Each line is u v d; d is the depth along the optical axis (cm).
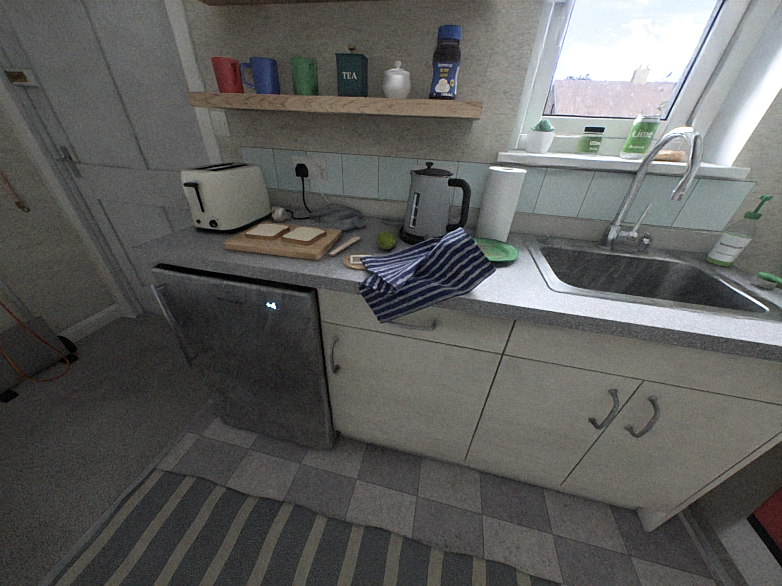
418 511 103.3
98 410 132.8
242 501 102.8
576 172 92.2
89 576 85.0
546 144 93.3
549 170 93.7
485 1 77.0
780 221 87.1
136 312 193.9
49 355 149.8
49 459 113.5
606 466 87.9
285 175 115.6
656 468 83.4
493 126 91.2
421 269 69.1
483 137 93.4
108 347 168.3
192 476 109.2
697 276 83.4
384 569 88.9
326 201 115.7
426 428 99.0
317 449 121.3
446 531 98.6
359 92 82.6
